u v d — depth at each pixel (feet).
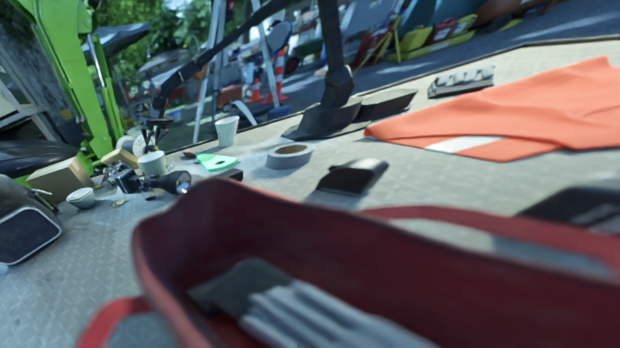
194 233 1.051
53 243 2.092
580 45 1.662
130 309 0.635
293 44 18.593
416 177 1.210
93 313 1.242
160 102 2.042
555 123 1.139
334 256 0.802
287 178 1.616
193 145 2.855
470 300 0.546
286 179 1.611
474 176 1.090
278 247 1.007
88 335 0.574
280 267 1.027
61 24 4.701
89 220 2.217
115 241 1.748
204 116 14.471
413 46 9.850
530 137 1.130
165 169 2.137
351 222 0.702
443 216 0.646
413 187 1.165
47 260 1.881
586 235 0.479
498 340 0.523
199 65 1.742
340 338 0.550
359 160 1.167
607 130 0.998
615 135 0.967
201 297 0.863
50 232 1.900
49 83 12.269
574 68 1.355
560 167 0.976
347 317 0.563
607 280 0.401
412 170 1.260
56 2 4.465
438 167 1.212
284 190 1.518
